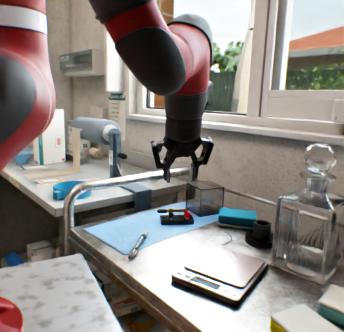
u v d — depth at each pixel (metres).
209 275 0.562
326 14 0.809
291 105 0.899
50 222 1.924
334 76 0.809
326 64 0.821
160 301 0.519
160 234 0.760
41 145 1.351
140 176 0.902
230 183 1.038
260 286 0.562
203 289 0.532
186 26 0.524
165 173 0.734
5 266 1.666
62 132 1.427
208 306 0.503
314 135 0.791
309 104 0.860
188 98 0.598
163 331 1.240
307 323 0.433
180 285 0.557
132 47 0.438
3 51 0.388
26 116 0.378
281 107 0.923
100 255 0.668
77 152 1.271
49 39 1.745
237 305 0.508
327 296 0.495
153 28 0.425
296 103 0.887
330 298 0.490
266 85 0.952
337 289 0.514
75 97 1.848
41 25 0.533
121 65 1.430
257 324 0.466
